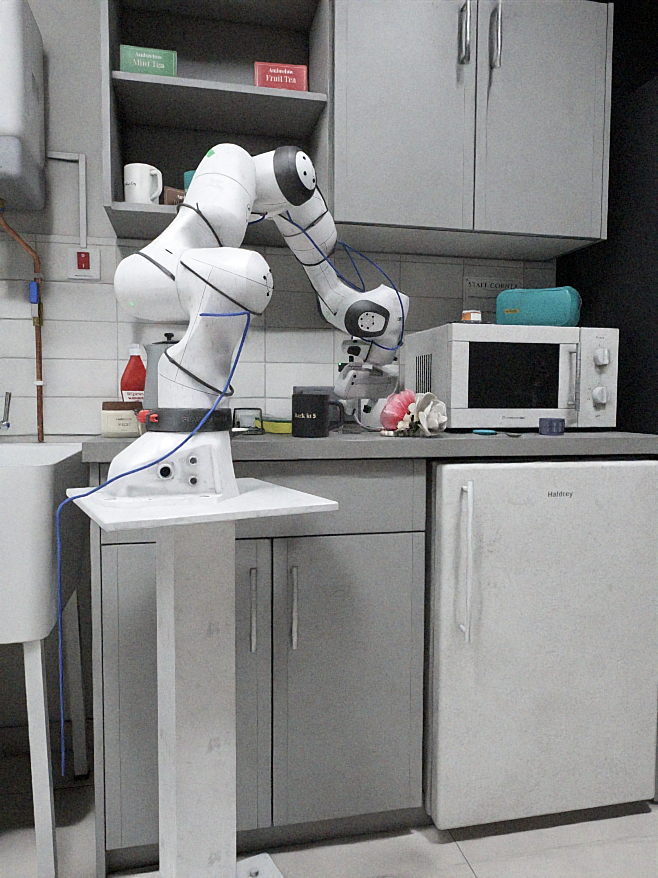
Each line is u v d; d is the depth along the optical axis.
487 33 1.670
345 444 1.345
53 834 1.293
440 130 1.658
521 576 1.436
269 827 1.431
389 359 1.581
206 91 1.577
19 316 1.740
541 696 1.465
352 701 1.403
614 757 1.517
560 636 1.466
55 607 1.319
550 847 1.442
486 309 2.025
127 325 1.801
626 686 1.512
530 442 1.437
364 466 1.377
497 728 1.445
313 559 1.365
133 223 1.644
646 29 2.100
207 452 0.988
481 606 1.419
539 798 1.479
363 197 1.625
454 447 1.398
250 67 1.828
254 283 0.969
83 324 1.776
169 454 0.955
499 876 1.354
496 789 1.454
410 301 1.975
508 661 1.441
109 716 1.293
